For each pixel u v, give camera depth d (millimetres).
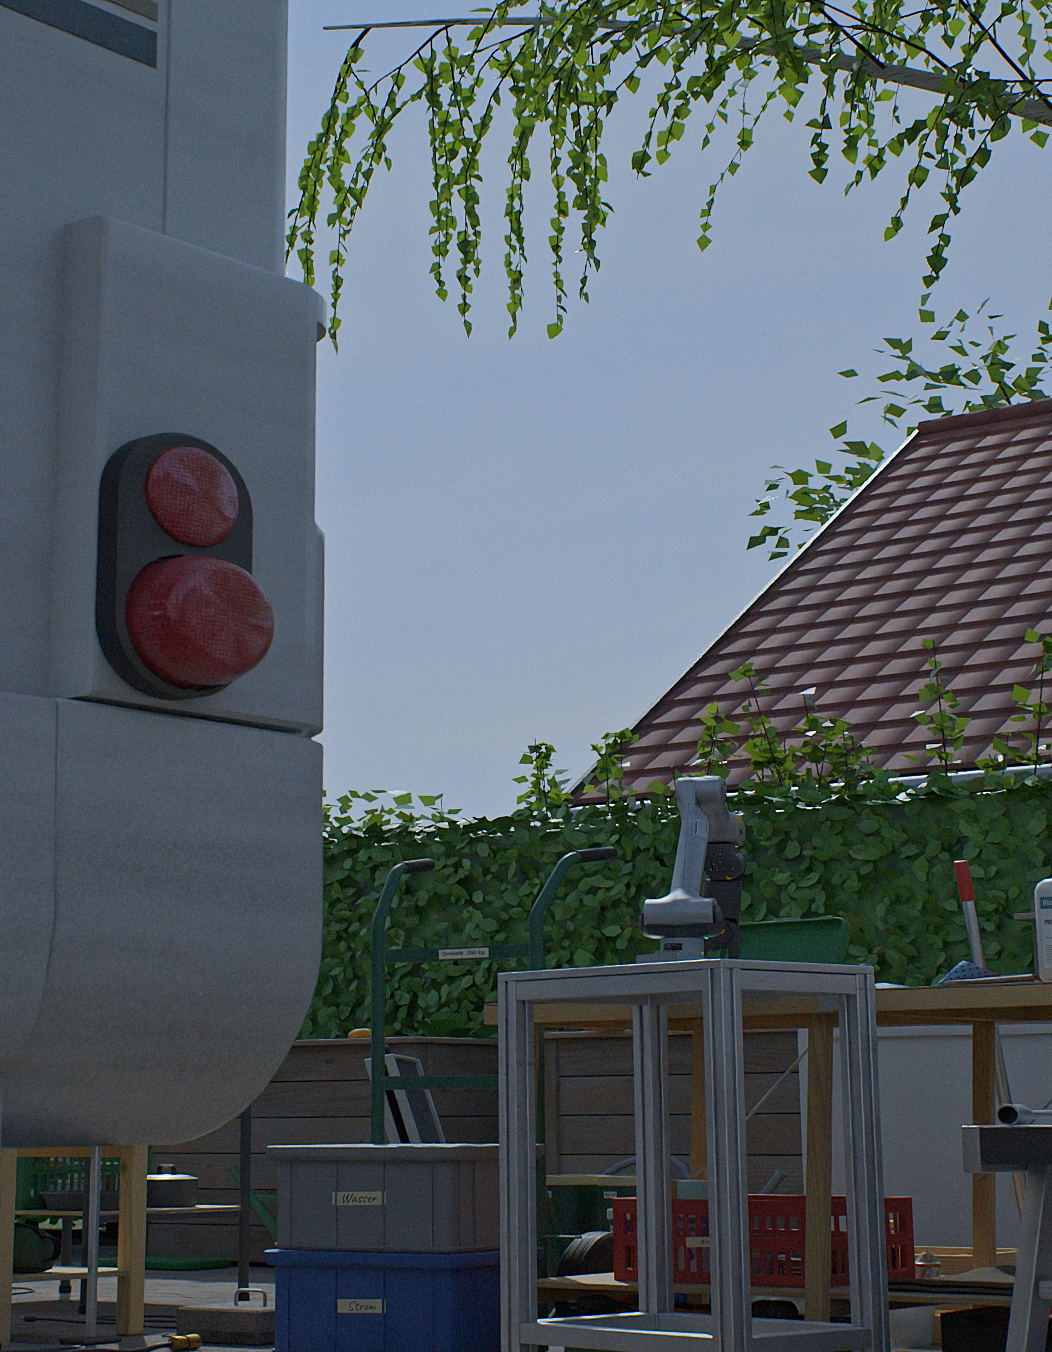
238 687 1594
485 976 8440
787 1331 4020
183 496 1545
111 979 1488
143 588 1505
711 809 4522
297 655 1640
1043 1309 2881
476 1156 4668
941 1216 5900
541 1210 4853
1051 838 7400
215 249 1694
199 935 1537
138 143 1659
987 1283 4122
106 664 1513
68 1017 1476
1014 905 7428
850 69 6985
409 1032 8581
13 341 1548
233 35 1742
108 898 1487
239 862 1572
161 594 1497
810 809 7894
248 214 1724
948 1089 5959
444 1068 7595
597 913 8262
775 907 7897
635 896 8210
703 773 9564
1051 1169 2933
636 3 7771
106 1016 1497
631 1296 4917
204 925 1541
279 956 1587
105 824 1494
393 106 7699
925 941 7574
